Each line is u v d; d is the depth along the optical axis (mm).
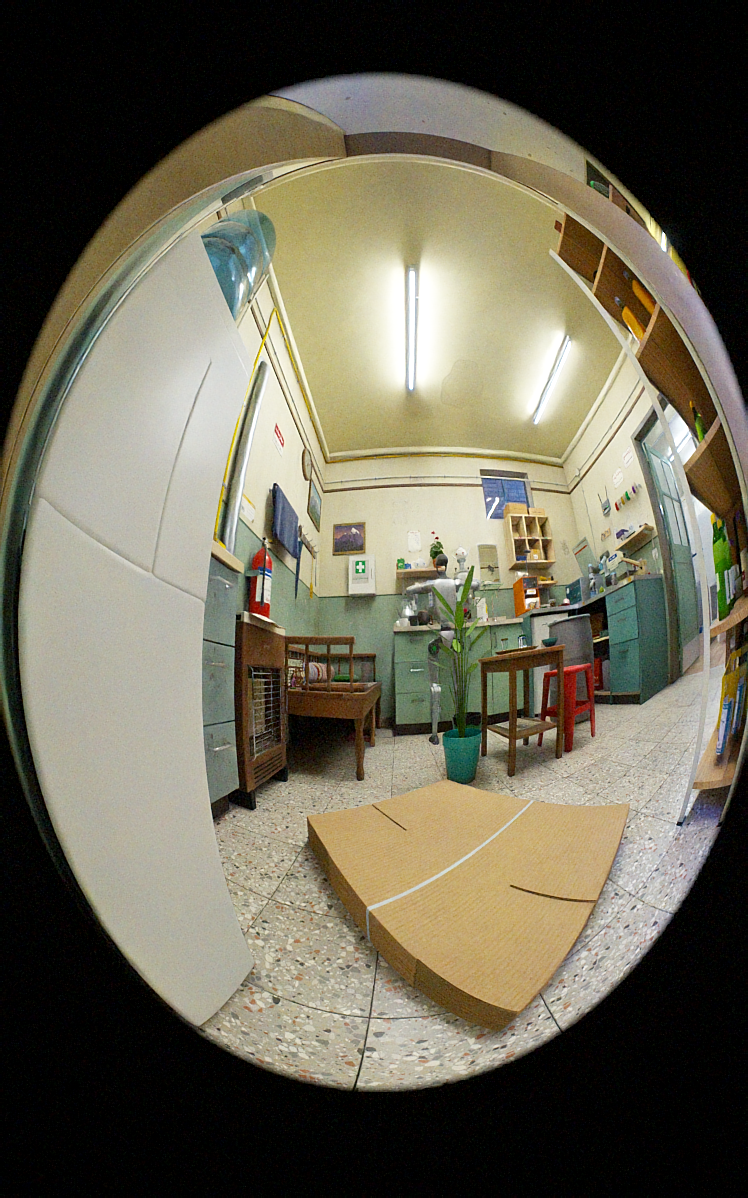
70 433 64
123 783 119
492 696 2454
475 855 500
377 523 3387
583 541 2632
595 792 656
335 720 2953
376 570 3268
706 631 194
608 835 301
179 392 227
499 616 3046
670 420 1549
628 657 1512
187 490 274
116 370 107
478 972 151
